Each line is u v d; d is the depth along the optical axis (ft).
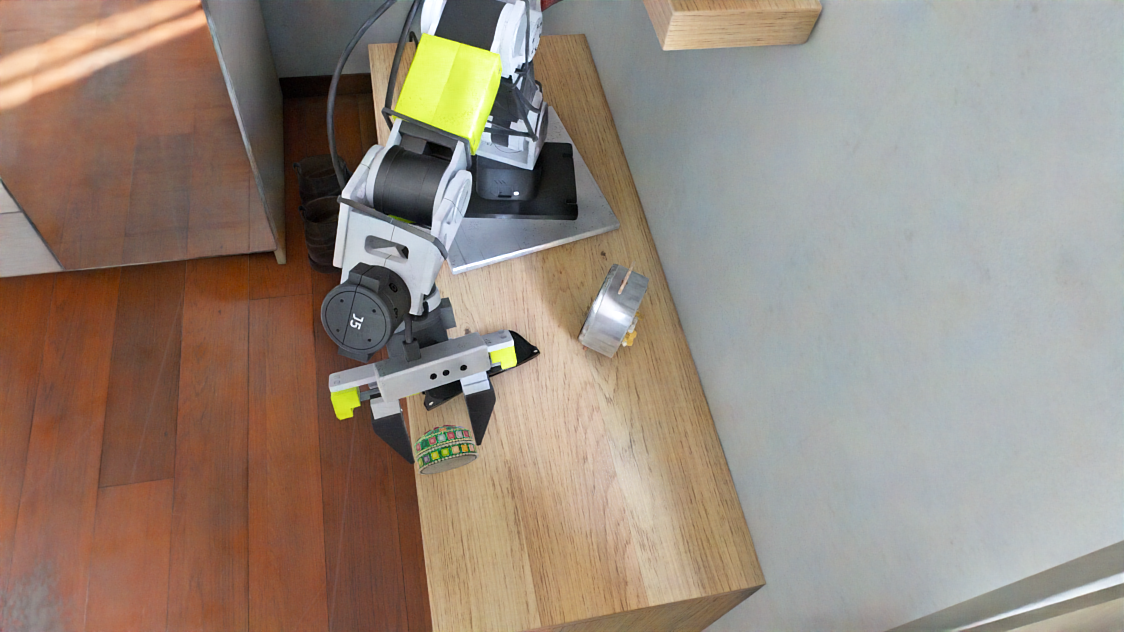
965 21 1.471
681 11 1.849
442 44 2.091
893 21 1.675
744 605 2.827
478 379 2.292
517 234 3.254
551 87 3.810
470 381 2.288
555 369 2.970
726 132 2.550
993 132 1.435
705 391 2.977
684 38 1.915
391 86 2.043
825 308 2.076
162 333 5.603
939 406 1.668
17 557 4.691
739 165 2.484
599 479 2.750
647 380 2.984
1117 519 1.260
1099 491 1.290
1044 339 1.371
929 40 1.573
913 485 1.785
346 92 7.048
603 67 3.817
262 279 5.933
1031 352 1.403
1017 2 1.346
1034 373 1.402
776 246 2.304
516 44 2.136
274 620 4.652
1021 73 1.356
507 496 2.684
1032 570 1.454
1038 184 1.347
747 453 2.663
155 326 5.628
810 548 2.297
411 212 2.024
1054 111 1.297
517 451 2.777
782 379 2.357
